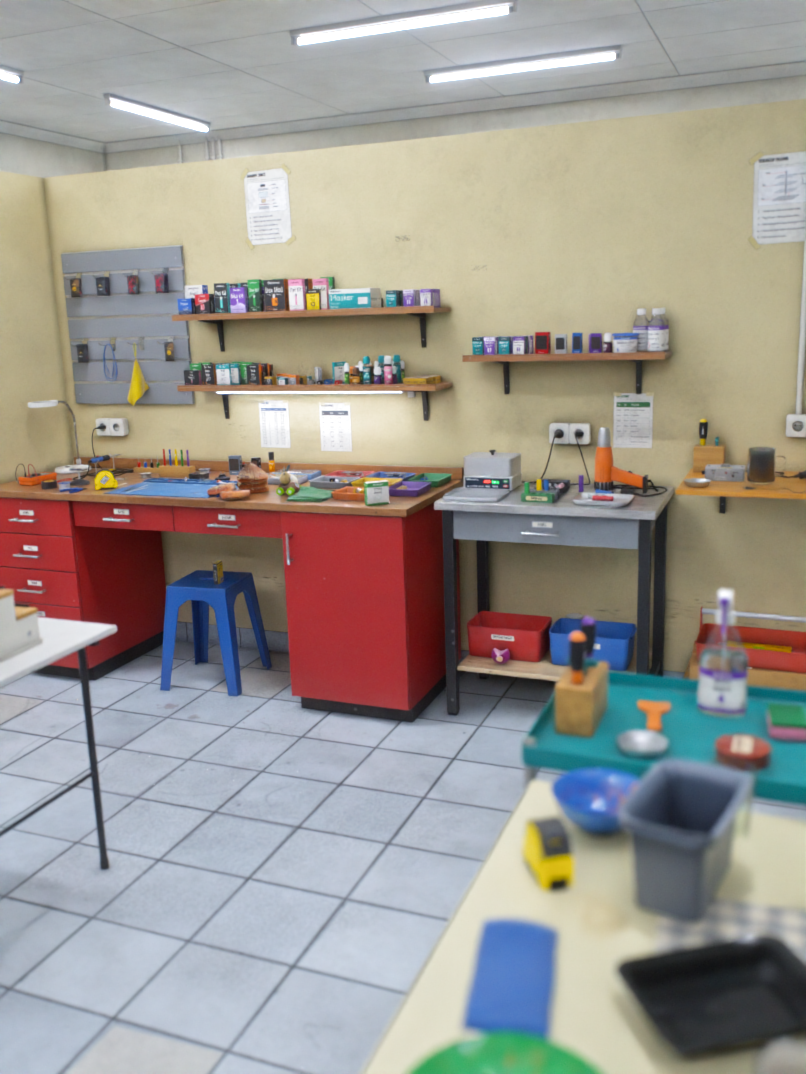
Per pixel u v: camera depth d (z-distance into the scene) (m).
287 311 4.058
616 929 1.287
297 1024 2.211
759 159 3.470
